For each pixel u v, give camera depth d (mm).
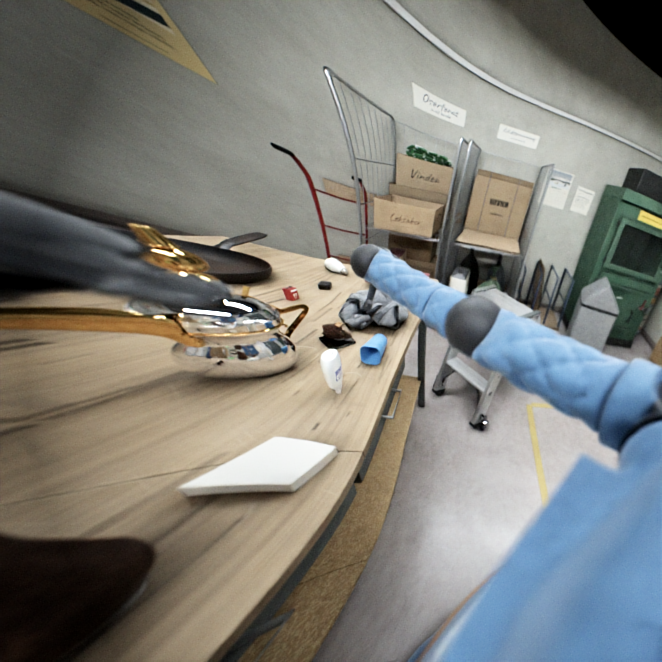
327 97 1926
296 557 368
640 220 2647
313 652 669
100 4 1766
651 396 261
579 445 1914
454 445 1538
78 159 2008
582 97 2297
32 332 564
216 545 370
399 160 1920
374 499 913
